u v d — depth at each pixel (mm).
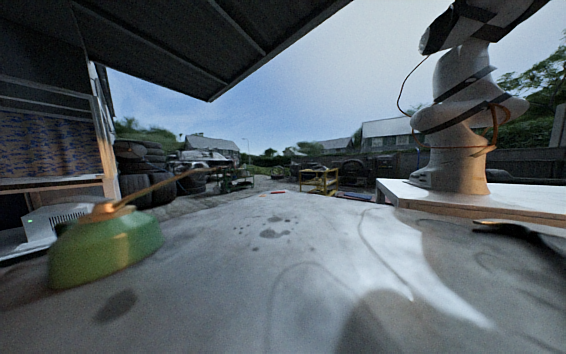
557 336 78
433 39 336
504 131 4064
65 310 97
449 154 367
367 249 157
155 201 1981
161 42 1602
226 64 1979
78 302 102
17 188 707
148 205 1930
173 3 1203
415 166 2945
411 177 483
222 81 2265
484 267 128
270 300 101
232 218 251
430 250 153
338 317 89
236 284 115
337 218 243
